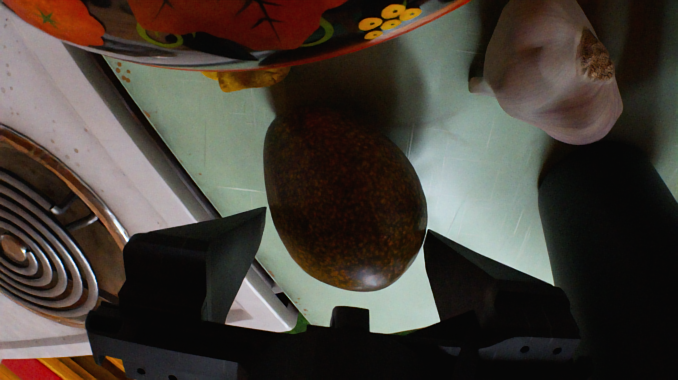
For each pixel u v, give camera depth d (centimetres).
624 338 15.1
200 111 25.1
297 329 198.2
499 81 17.8
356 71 22.8
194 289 15.2
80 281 33.6
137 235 14.6
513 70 16.8
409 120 24.3
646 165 21.6
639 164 21.4
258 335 15.2
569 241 20.6
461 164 25.8
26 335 45.6
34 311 40.5
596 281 17.8
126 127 25.0
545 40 16.0
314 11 8.0
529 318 14.8
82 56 22.8
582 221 20.3
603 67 16.7
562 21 16.0
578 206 21.1
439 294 20.1
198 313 14.7
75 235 37.4
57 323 41.9
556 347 14.4
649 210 18.6
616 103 17.6
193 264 14.7
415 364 12.8
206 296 15.3
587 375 14.3
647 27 19.5
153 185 27.3
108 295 36.2
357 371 11.5
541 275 31.0
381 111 24.2
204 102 24.8
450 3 9.1
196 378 15.3
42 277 34.2
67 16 8.0
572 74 16.8
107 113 24.2
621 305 16.1
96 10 7.7
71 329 42.2
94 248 37.5
